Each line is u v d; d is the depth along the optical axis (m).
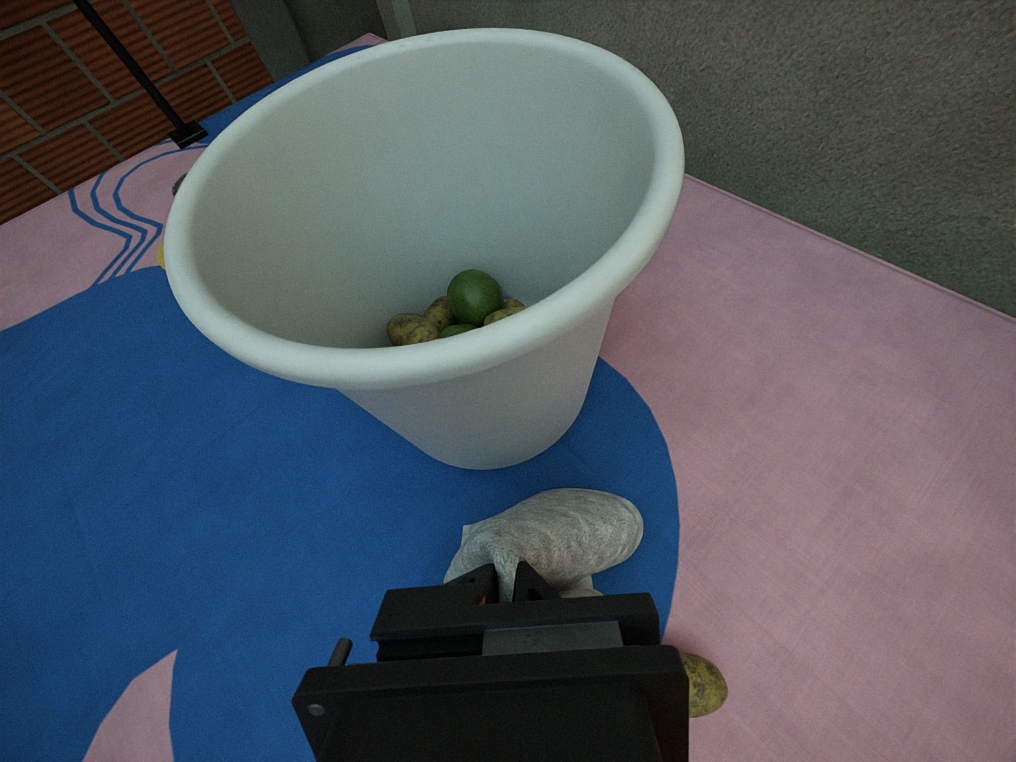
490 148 0.364
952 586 0.333
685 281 0.513
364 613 0.375
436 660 0.114
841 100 0.496
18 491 0.482
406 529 0.407
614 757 0.091
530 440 0.355
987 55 0.397
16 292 0.662
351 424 0.472
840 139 0.522
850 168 0.534
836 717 0.304
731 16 0.521
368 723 0.105
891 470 0.380
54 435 0.515
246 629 0.381
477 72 0.317
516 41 0.294
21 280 0.676
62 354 0.582
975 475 0.370
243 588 0.399
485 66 0.313
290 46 1.465
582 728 0.097
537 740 0.096
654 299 0.505
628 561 0.369
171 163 0.798
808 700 0.310
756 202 0.653
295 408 0.491
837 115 0.508
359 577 0.391
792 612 0.337
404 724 0.104
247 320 0.215
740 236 0.537
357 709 0.109
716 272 0.513
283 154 0.304
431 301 0.497
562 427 0.389
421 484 0.427
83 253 0.692
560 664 0.109
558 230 0.395
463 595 0.134
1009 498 0.358
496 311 0.435
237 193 0.277
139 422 0.509
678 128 0.220
